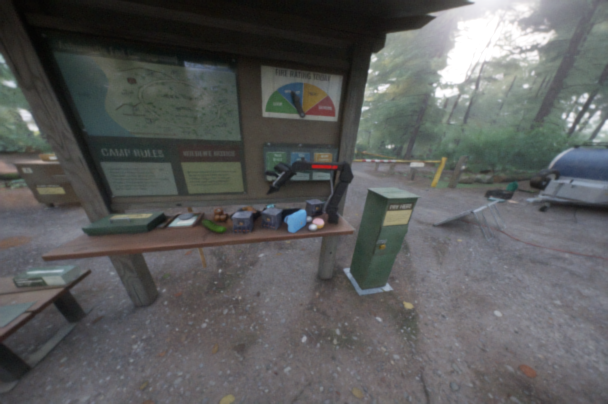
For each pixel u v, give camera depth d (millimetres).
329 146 1046
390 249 1243
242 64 803
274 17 743
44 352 928
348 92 917
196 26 854
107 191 901
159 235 787
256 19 733
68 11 767
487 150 7707
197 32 884
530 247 2115
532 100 9583
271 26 753
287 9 797
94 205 882
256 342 1018
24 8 608
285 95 892
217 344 998
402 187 4907
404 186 5030
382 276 1376
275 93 879
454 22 10178
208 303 1247
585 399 831
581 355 1010
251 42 951
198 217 938
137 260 1100
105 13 781
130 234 786
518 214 3178
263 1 762
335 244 1353
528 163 7447
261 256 1769
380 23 800
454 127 9850
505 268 1726
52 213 2553
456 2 553
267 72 836
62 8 755
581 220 2998
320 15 829
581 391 856
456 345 1039
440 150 8775
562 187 3387
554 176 3784
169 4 664
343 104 971
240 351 968
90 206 880
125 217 845
